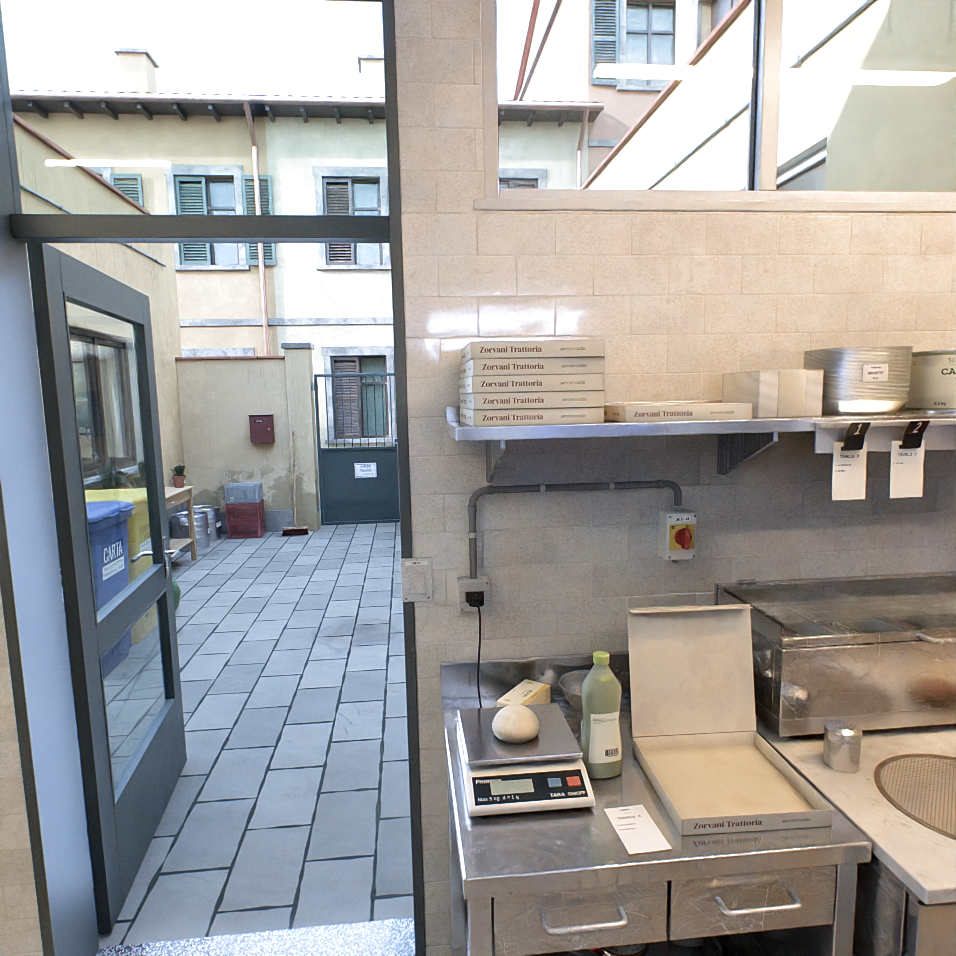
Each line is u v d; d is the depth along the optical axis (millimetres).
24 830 1736
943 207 1761
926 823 1222
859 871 1235
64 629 1890
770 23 1743
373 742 3218
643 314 1723
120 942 2057
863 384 1551
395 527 8530
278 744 3219
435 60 1595
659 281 1716
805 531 1845
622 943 1176
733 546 1829
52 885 1784
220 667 4165
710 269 1725
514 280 1679
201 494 8263
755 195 1797
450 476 1727
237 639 4647
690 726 1497
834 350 1550
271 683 3914
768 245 1732
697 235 1710
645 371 1742
